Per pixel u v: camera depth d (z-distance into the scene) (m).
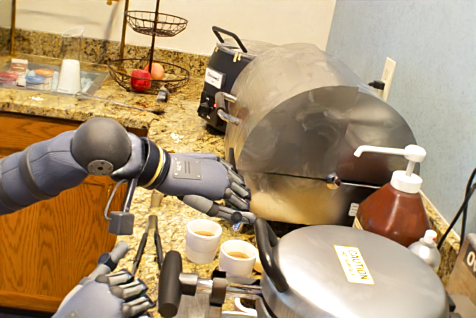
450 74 1.125
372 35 1.661
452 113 1.096
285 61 1.195
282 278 0.555
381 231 0.910
